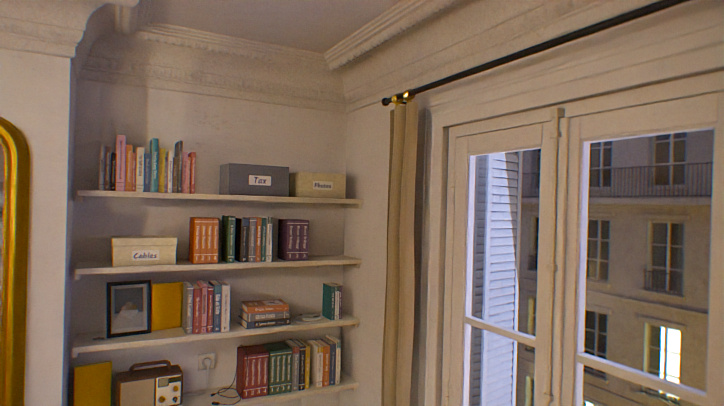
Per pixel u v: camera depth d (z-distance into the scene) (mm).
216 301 2204
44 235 1778
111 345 1987
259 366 2313
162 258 2108
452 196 1919
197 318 2169
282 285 2581
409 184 1935
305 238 2415
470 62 1790
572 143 1440
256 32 2099
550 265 1458
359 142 2605
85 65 2112
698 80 1134
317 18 1922
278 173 2353
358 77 2507
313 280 2665
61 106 1797
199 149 2369
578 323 1417
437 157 1971
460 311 1878
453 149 1938
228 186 2239
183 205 2337
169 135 2303
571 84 1404
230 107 2437
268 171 2327
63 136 1802
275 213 2557
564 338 1450
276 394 2352
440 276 1959
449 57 1874
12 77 1726
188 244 2351
